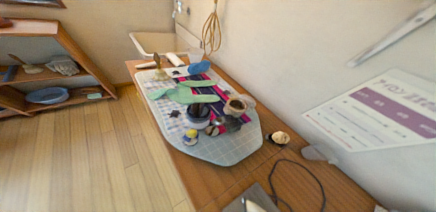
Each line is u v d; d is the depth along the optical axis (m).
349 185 0.424
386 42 0.265
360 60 0.305
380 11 0.258
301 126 0.520
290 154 0.464
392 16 0.250
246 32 0.544
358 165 0.410
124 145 0.978
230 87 0.643
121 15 0.893
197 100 0.512
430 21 0.222
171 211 0.765
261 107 0.622
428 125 0.267
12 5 0.655
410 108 0.277
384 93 0.298
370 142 0.357
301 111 0.492
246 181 0.370
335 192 0.398
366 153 0.379
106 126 1.056
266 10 0.439
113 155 0.916
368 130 0.350
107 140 0.980
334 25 0.320
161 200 0.792
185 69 0.681
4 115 0.892
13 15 0.683
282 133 0.447
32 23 0.681
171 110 0.466
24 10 0.686
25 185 0.723
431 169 0.291
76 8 0.767
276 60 0.487
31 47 0.819
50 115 1.030
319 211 0.352
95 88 1.143
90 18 0.833
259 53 0.536
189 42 0.989
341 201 0.382
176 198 0.813
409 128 0.290
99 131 1.016
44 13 0.726
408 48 0.250
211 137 0.420
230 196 0.337
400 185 0.347
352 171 0.433
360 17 0.282
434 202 0.309
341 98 0.369
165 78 0.574
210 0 0.639
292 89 0.484
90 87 1.216
